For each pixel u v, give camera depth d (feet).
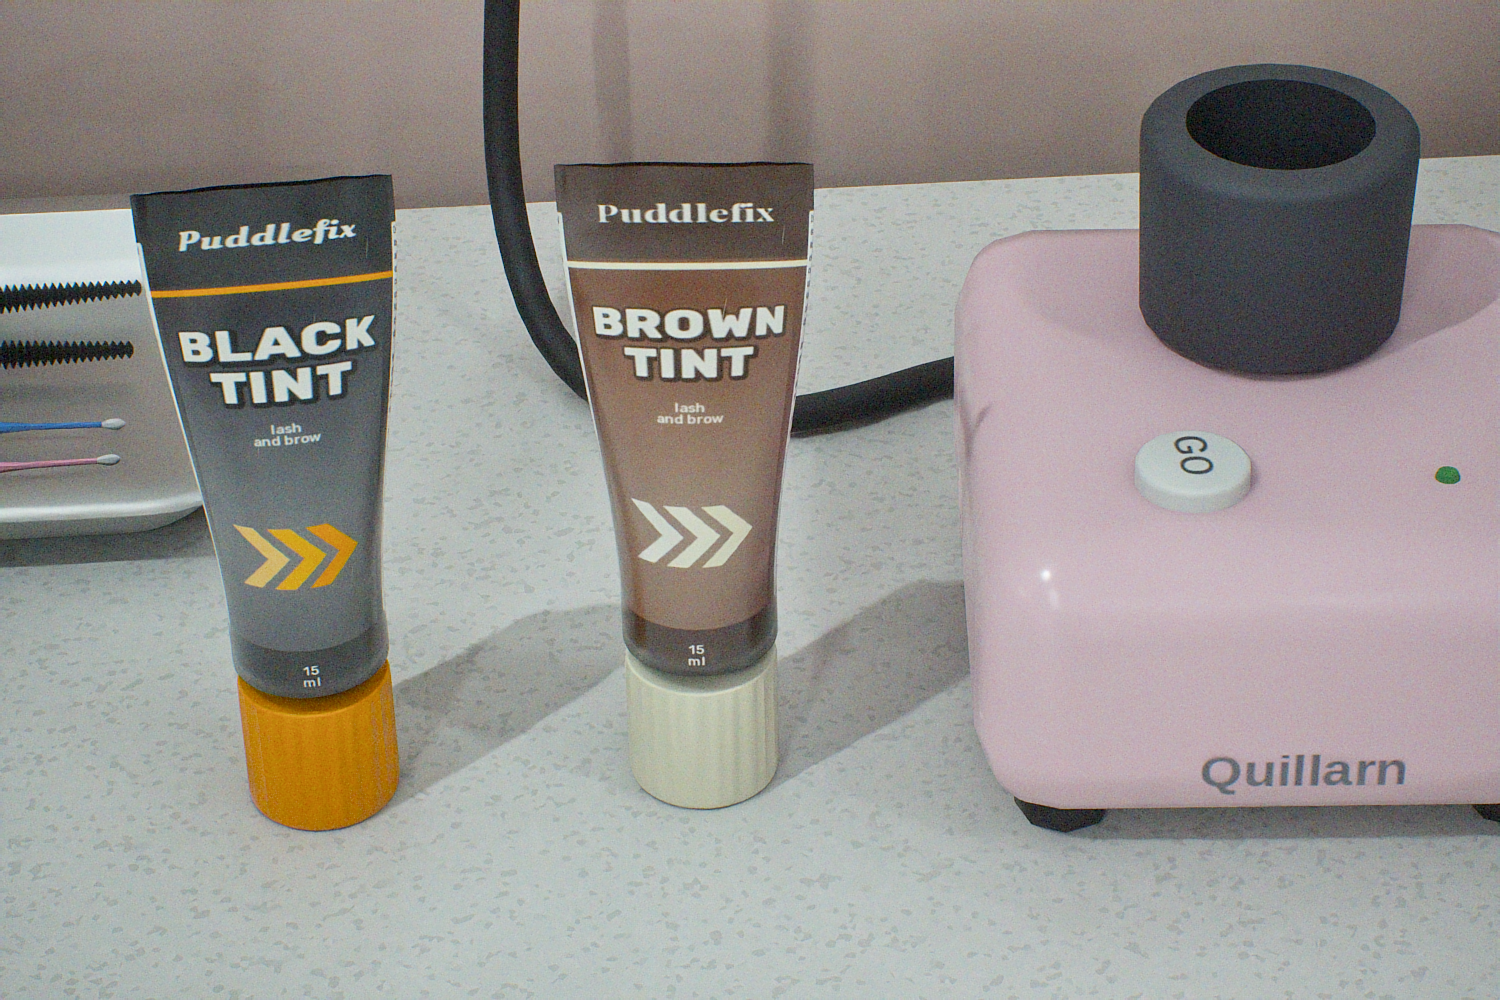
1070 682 1.683
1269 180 1.724
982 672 1.717
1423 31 2.319
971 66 2.312
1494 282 1.852
